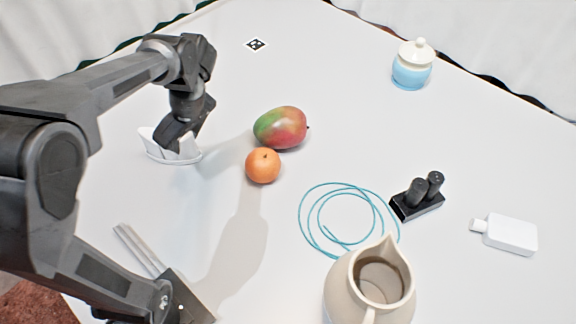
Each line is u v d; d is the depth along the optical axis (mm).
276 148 790
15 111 260
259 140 781
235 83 946
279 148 787
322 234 696
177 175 774
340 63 997
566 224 712
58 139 250
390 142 832
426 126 862
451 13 941
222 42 1049
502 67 938
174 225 705
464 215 722
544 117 882
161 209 725
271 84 945
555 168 792
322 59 1006
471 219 717
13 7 799
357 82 952
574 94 836
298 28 1092
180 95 535
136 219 712
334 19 1122
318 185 756
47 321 1269
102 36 972
